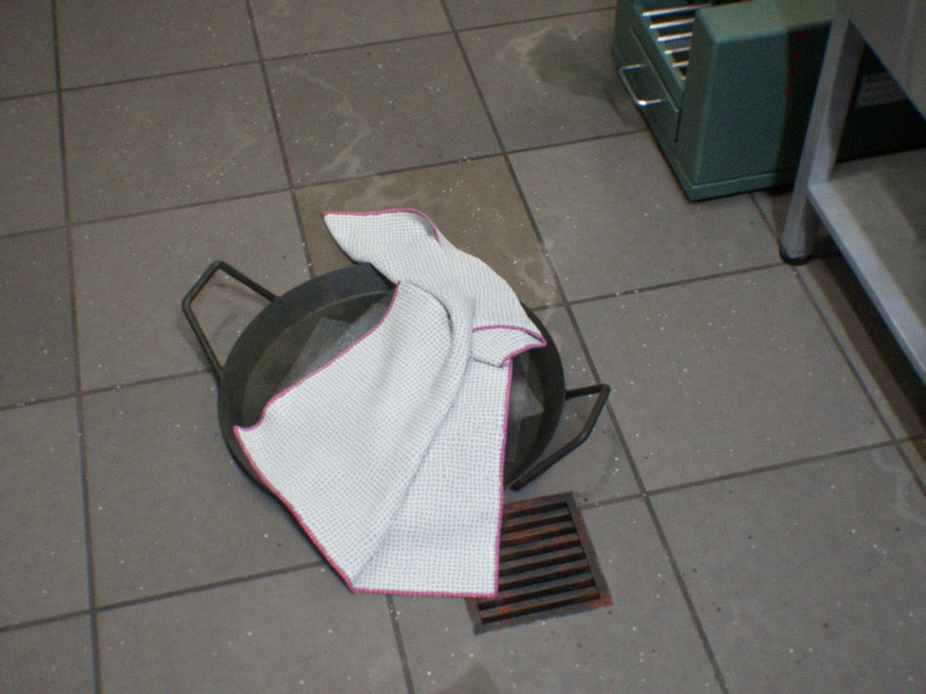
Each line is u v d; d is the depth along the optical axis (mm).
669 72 1742
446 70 1988
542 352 1585
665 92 1762
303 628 1357
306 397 1521
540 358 1586
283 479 1456
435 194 1802
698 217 1767
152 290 1684
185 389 1573
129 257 1724
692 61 1653
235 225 1764
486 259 1716
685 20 1808
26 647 1345
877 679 1314
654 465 1493
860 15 1344
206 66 2000
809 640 1344
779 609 1368
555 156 1853
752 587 1386
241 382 1566
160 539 1432
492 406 1450
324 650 1340
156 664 1332
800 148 1734
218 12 2094
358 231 1746
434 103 1935
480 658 1333
